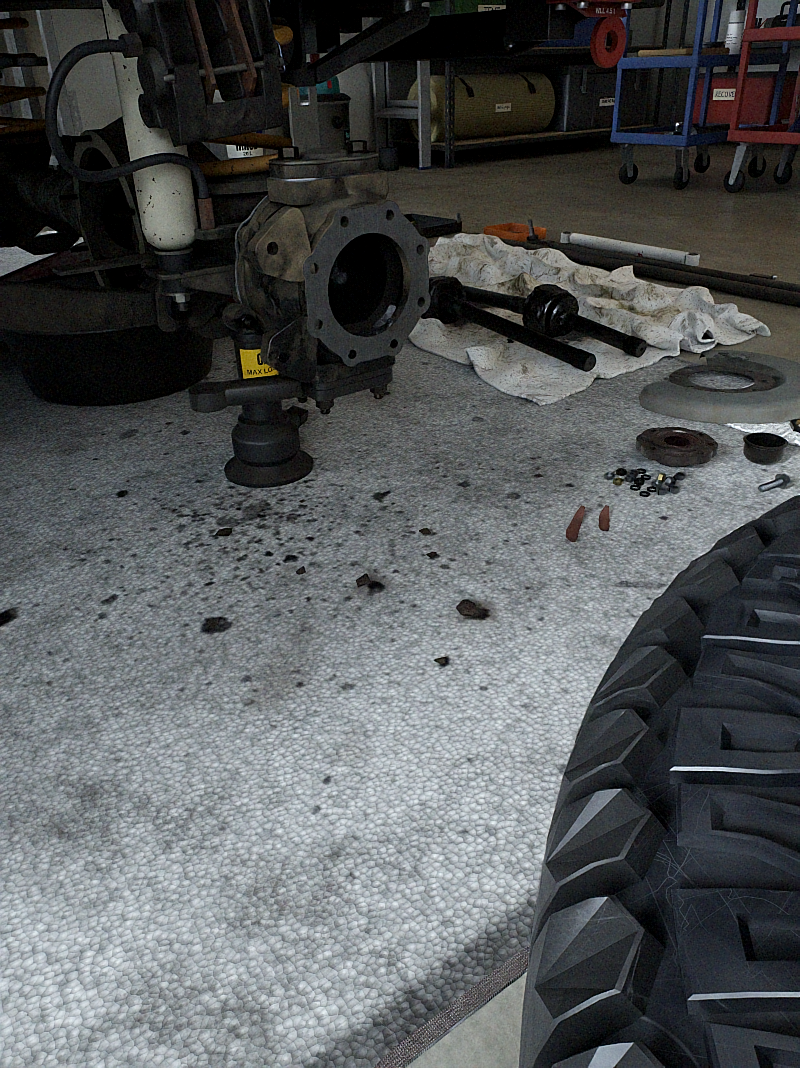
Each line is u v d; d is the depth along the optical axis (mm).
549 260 2227
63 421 1332
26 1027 483
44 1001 496
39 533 1006
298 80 1087
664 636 346
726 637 328
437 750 669
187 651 793
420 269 846
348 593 872
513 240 2443
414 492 1075
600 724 310
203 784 644
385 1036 473
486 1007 490
